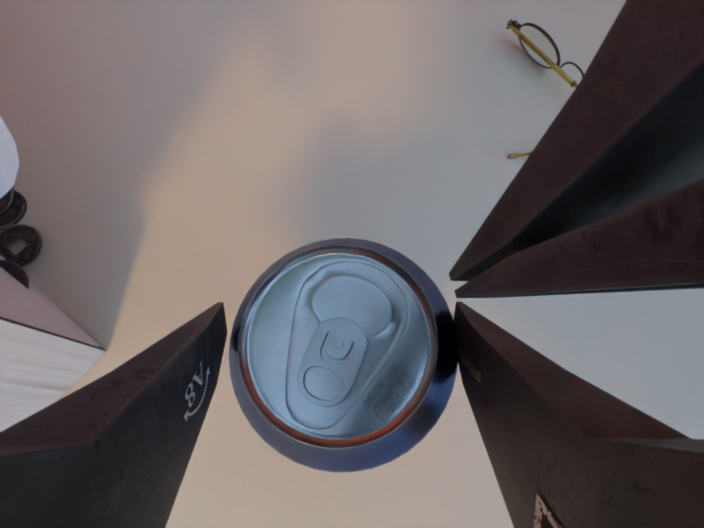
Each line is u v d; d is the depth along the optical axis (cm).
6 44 33.1
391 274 11.5
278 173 30.0
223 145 30.7
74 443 6.9
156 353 9.6
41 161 29.9
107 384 8.4
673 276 5.0
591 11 35.5
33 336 20.0
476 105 32.2
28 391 22.2
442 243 28.6
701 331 27.0
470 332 11.1
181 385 9.7
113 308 26.7
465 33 34.5
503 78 33.1
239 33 34.0
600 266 5.7
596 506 7.0
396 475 24.0
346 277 11.6
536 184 6.6
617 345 26.6
